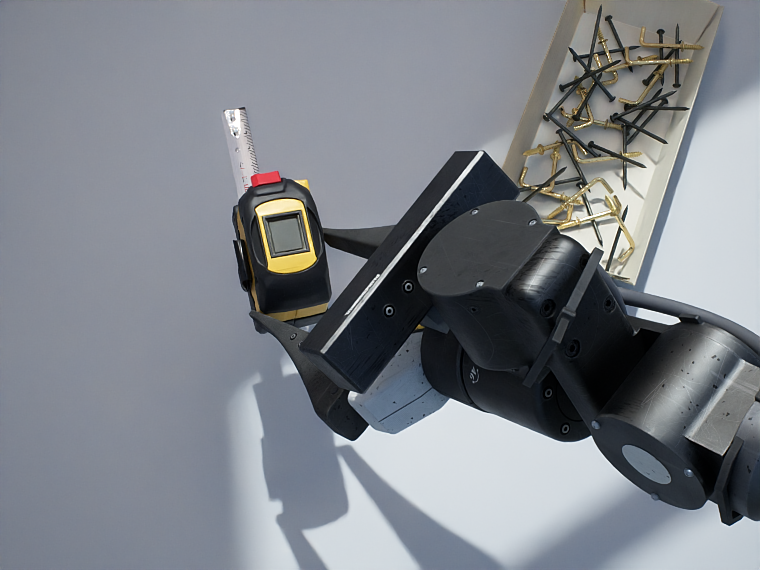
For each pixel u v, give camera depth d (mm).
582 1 1063
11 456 909
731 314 956
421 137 1017
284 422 920
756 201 995
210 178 1002
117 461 908
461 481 903
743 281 967
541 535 887
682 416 538
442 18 1064
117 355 941
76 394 928
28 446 912
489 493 899
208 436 915
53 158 1009
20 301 958
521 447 913
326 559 880
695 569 877
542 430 612
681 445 534
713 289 964
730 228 985
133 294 961
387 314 625
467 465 907
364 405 676
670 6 1045
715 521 891
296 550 882
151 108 1028
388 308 625
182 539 885
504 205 599
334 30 1059
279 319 811
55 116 1024
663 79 1031
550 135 1018
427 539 886
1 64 1045
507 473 905
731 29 1061
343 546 883
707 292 963
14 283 964
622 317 581
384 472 905
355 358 619
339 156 1010
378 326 624
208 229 983
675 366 550
